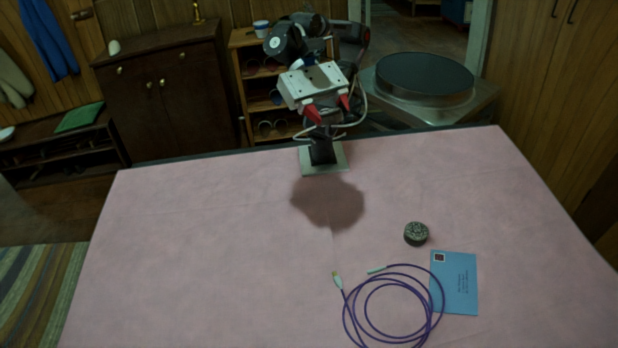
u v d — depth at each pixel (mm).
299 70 669
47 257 1636
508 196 827
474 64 2348
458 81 1856
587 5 1232
